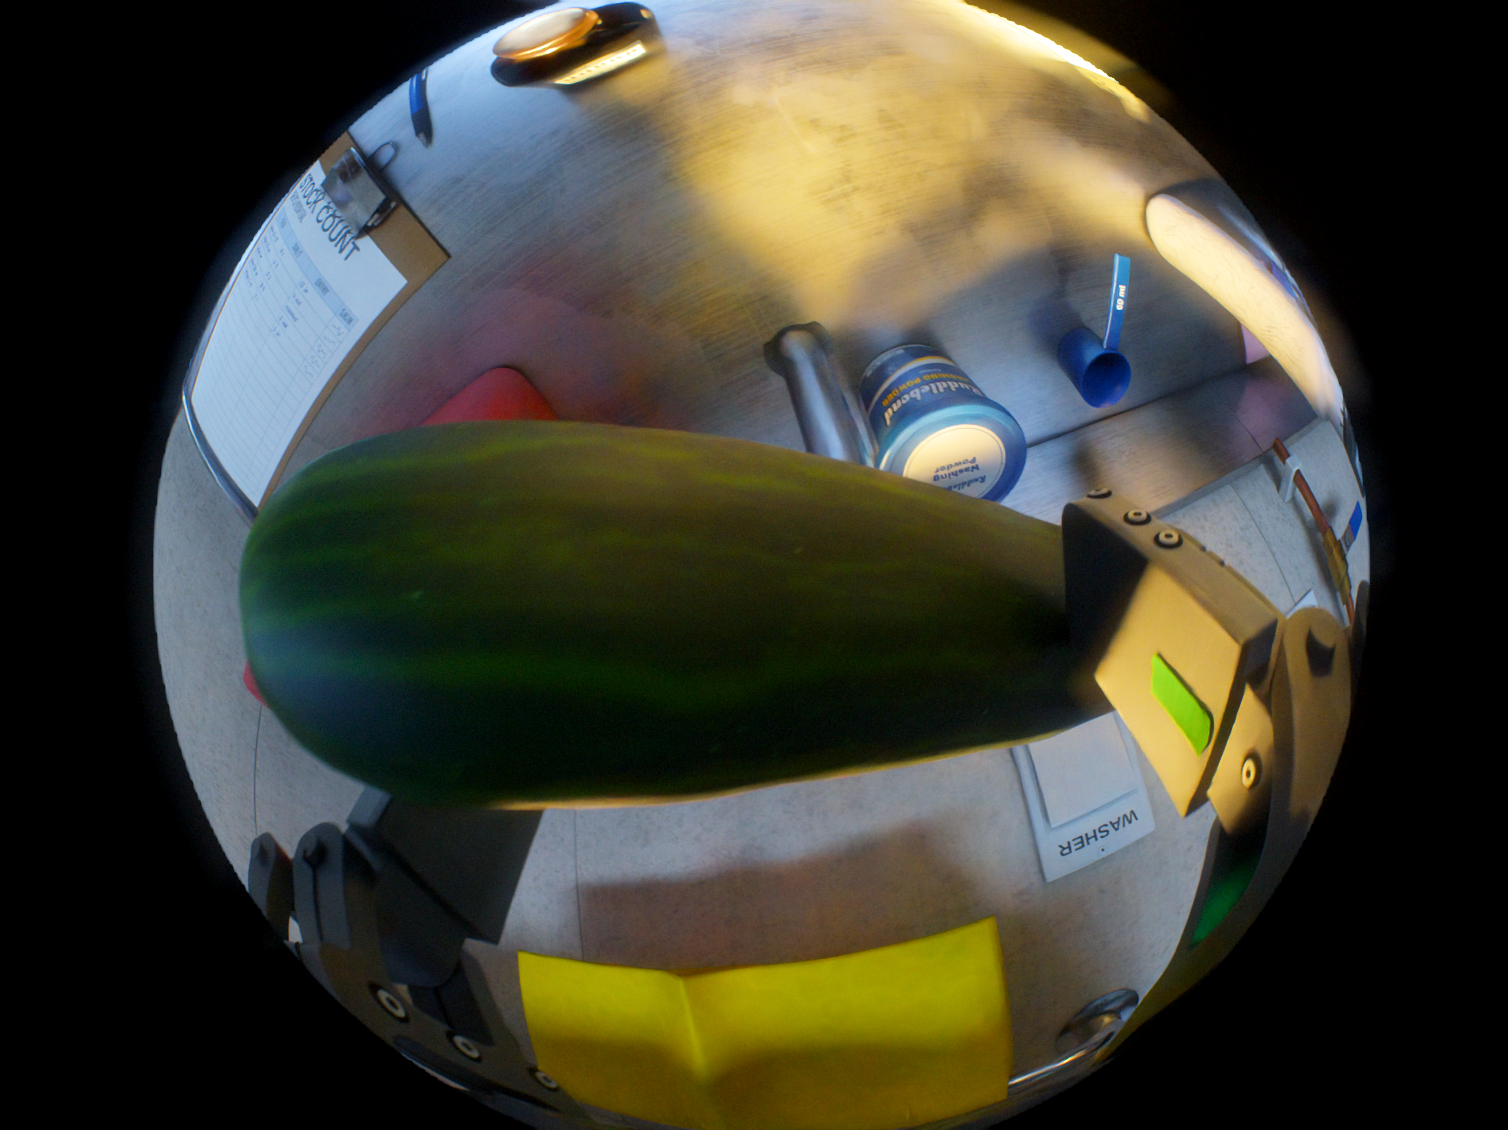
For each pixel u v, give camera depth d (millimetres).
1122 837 222
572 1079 171
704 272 271
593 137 192
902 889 278
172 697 133
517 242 234
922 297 292
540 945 338
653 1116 143
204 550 274
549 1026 205
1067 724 77
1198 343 301
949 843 283
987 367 333
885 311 299
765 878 318
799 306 293
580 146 195
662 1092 165
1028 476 376
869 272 278
